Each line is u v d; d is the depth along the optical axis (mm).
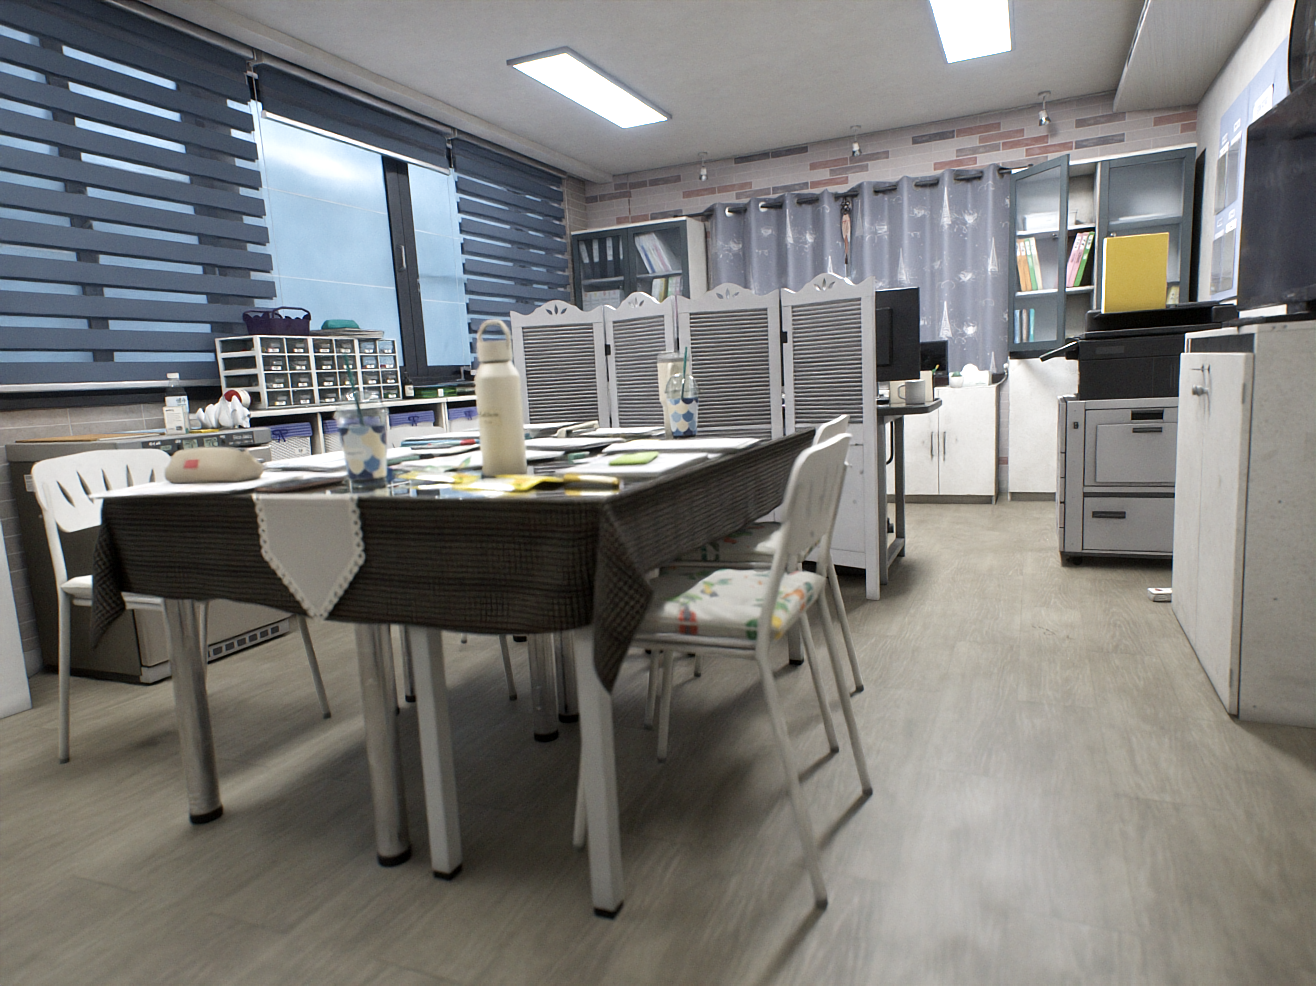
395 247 4633
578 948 1364
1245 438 1968
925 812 1712
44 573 2843
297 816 1840
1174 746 1945
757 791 1830
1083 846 1573
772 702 1412
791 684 2430
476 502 1358
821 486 1453
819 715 2206
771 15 3654
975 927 1366
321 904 1523
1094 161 4775
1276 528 1971
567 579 1312
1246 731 2004
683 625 1494
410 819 1797
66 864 1714
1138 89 4613
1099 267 4841
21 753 2273
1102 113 5080
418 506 1412
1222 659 2135
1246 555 2002
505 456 1629
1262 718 2043
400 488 1590
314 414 3590
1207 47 4002
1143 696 2227
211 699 2581
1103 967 1269
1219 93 4312
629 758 2019
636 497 1379
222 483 1714
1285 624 1994
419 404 4379
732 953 1333
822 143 5739
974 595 3235
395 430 2668
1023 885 1467
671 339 3403
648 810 1776
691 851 1617
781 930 1380
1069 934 1341
